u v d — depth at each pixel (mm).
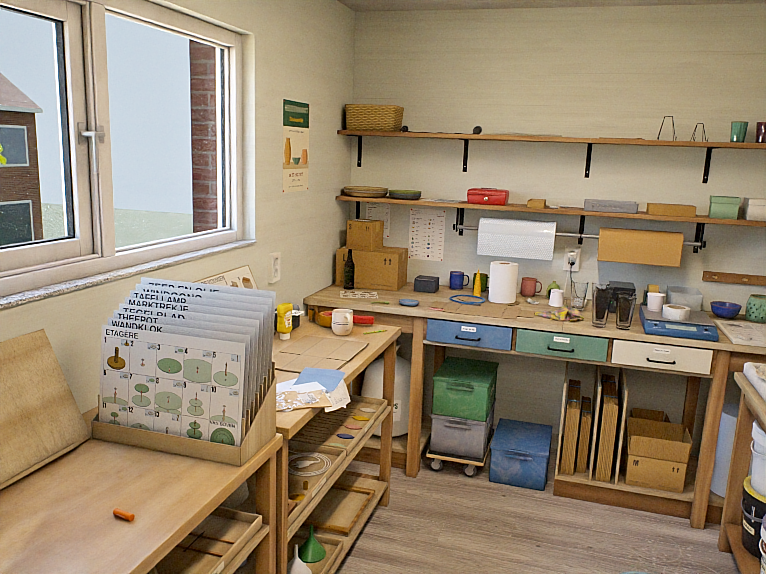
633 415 3576
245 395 1664
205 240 2576
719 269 3444
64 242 1913
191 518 1417
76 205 1952
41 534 1332
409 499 3234
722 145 3112
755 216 3182
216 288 1817
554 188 3606
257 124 2774
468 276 3763
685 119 3361
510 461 3379
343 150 3774
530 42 3504
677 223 3461
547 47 3485
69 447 1673
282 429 1886
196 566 1657
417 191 3759
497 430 3578
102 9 1928
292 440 2590
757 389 2566
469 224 3776
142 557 1271
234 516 1865
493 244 3582
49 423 1660
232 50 2658
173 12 2248
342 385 2260
